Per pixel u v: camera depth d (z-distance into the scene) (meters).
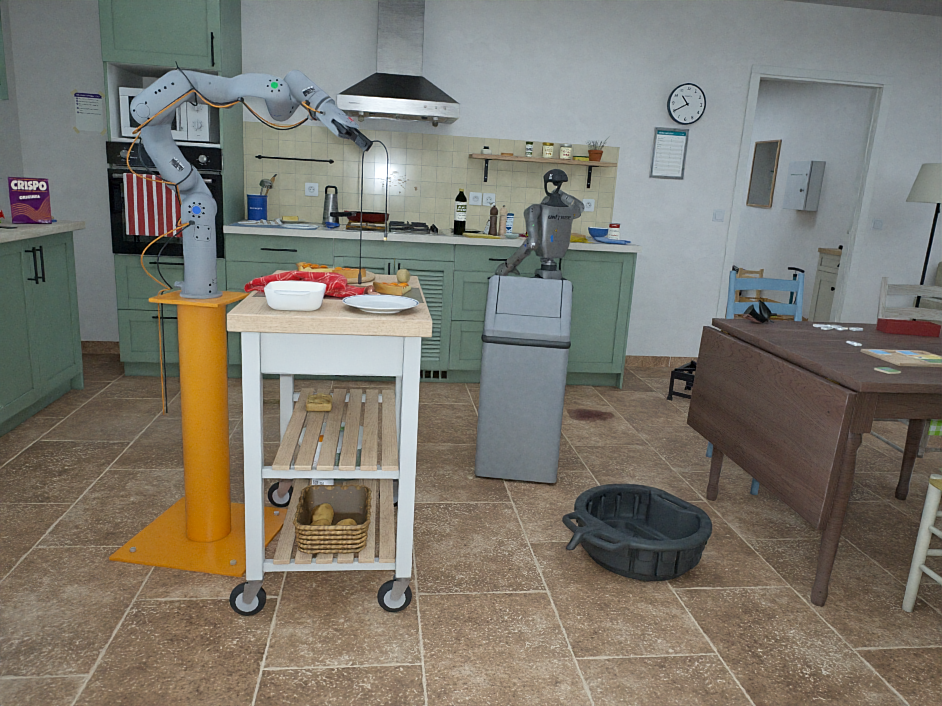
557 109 4.494
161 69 3.750
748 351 2.428
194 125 3.787
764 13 4.512
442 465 3.044
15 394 3.074
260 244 3.906
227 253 3.895
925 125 4.830
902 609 2.161
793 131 7.012
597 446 3.381
